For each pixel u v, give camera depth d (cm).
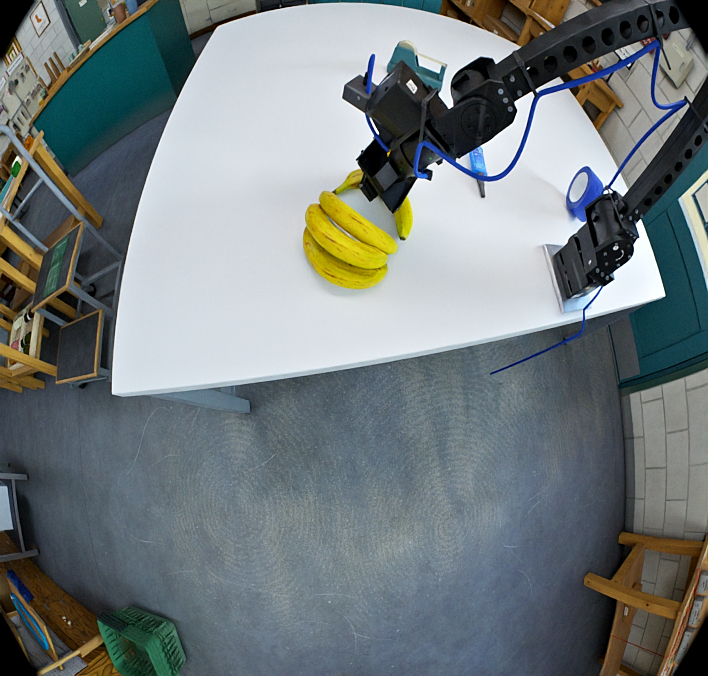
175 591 76.5
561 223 46.3
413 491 98.7
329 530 93.0
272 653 74.7
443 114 22.8
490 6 133.0
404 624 83.1
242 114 47.0
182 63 140.4
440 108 25.5
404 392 108.1
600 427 108.9
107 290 108.7
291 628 79.7
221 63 54.3
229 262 37.9
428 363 111.7
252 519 91.3
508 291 40.2
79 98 80.8
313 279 38.1
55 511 67.9
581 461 103.7
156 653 47.6
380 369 109.8
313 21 63.0
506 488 100.0
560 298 40.0
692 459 41.6
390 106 24.2
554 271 41.2
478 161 44.2
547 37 12.5
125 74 98.2
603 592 64.8
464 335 37.6
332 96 49.4
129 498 84.7
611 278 30.6
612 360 120.7
